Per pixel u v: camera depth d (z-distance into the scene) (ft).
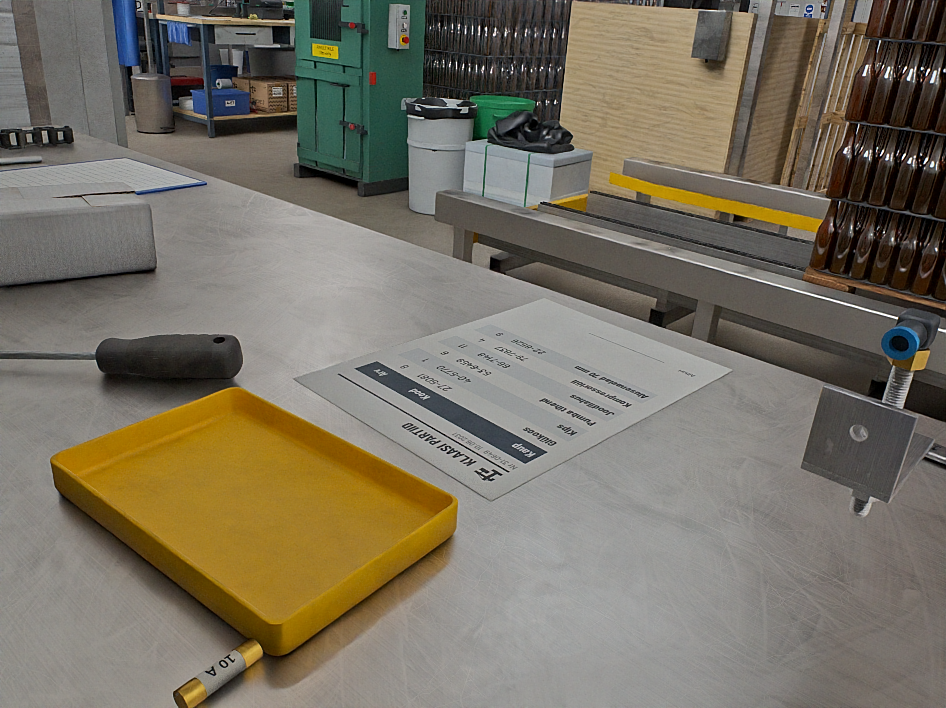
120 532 1.344
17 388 1.840
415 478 1.473
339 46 15.590
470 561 1.375
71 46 12.585
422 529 1.337
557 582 1.339
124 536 1.338
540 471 1.651
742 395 2.048
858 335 7.388
